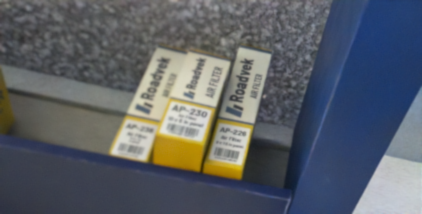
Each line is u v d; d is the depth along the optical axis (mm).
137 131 766
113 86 1027
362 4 553
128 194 758
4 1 903
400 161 1183
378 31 561
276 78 1030
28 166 709
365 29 559
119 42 964
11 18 924
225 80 808
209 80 773
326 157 724
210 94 758
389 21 551
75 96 994
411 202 1124
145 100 802
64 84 1002
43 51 970
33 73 995
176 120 713
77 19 930
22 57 976
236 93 825
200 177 743
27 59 980
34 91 973
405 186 1145
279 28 958
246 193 754
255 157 1065
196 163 734
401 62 594
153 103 804
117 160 717
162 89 825
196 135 709
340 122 670
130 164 720
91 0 908
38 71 998
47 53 973
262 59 886
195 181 737
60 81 1003
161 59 860
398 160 1183
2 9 912
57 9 916
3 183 739
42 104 982
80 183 738
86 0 907
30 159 697
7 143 682
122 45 968
